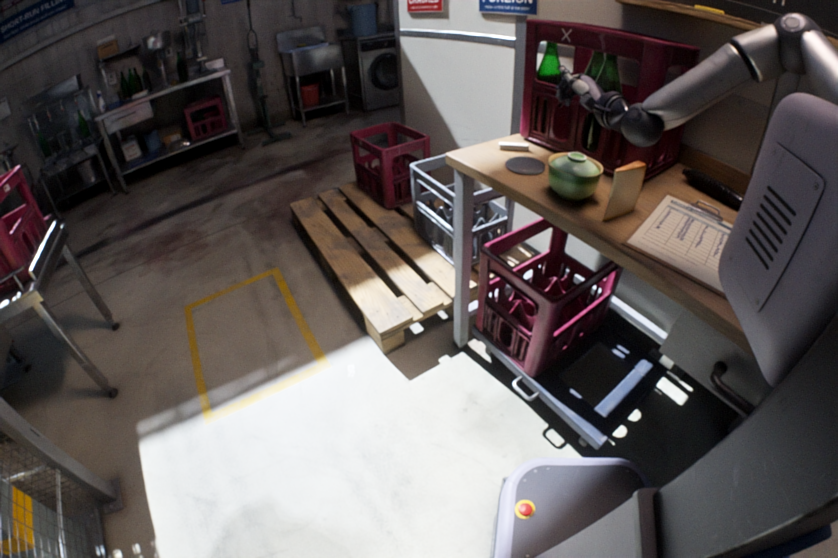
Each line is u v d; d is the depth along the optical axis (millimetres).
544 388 1100
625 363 1158
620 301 1350
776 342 187
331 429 1164
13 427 489
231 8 3064
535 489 772
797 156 170
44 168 2209
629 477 761
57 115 2312
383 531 885
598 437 944
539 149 997
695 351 552
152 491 882
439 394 1280
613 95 534
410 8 1746
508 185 823
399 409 1232
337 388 1301
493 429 1158
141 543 717
